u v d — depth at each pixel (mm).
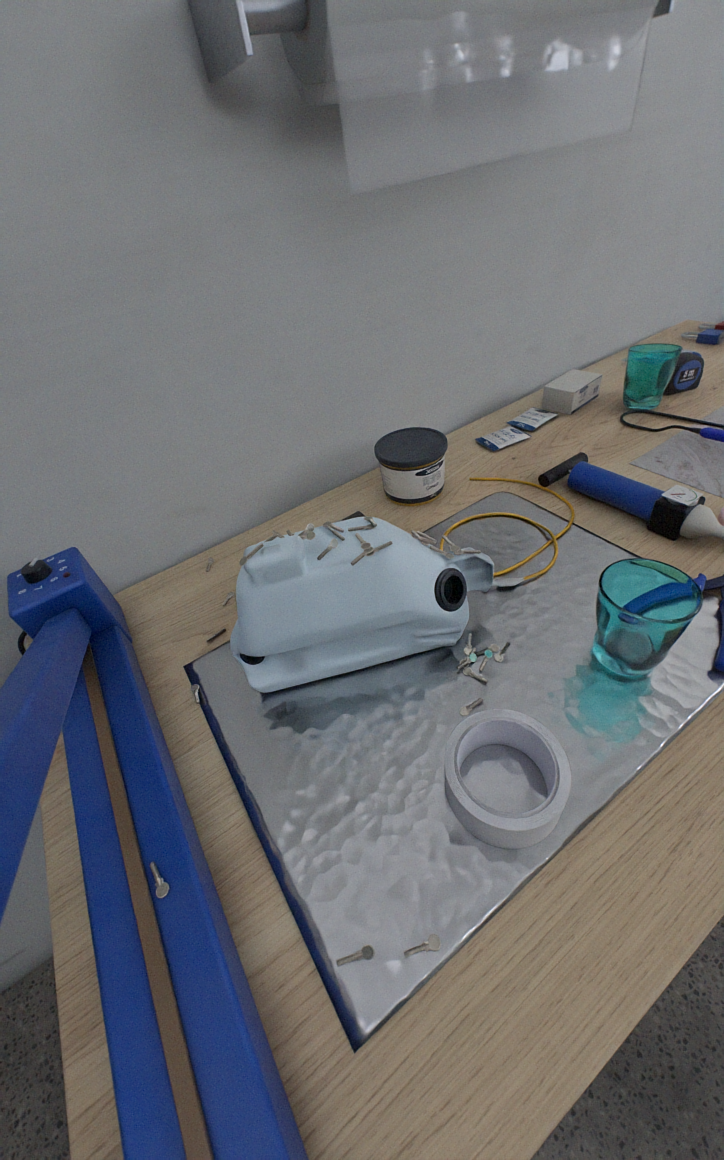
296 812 414
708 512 564
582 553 604
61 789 467
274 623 439
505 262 813
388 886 363
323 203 606
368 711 479
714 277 1199
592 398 915
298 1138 269
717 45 829
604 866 353
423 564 464
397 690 493
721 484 666
